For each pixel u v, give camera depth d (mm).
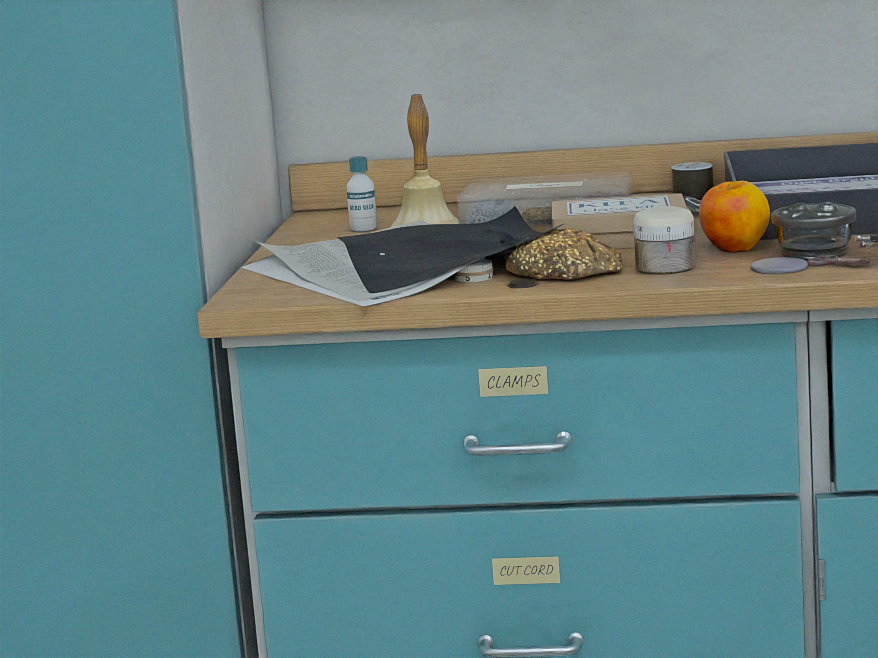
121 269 2115
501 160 2482
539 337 2012
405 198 2341
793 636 2062
